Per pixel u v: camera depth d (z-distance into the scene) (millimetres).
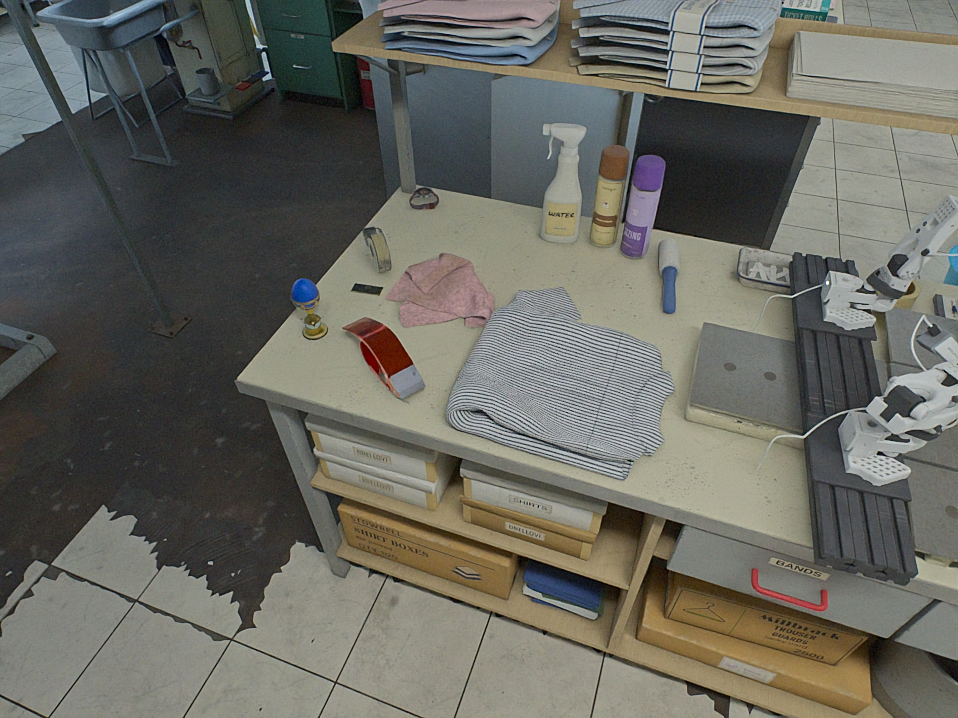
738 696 1513
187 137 3866
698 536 1072
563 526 1306
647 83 1091
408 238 1565
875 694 1500
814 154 3640
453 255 1434
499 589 1642
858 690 1430
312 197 3376
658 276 1451
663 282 1435
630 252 1486
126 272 2939
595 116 1829
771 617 1394
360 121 3993
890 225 3139
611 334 1256
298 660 1730
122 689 1683
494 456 1111
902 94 988
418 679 1693
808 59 1051
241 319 2704
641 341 1259
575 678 1691
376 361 1265
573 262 1490
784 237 3077
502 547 1408
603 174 1401
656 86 1088
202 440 2257
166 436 2271
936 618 1001
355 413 1179
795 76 1024
